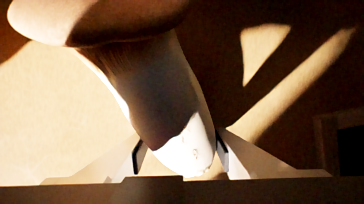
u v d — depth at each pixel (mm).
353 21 115
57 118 118
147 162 124
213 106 120
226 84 118
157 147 87
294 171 54
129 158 81
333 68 119
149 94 76
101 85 116
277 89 120
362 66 119
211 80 118
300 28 115
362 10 114
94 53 64
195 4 111
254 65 117
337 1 113
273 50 116
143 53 67
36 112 117
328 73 119
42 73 114
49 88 115
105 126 120
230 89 119
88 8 54
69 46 55
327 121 115
